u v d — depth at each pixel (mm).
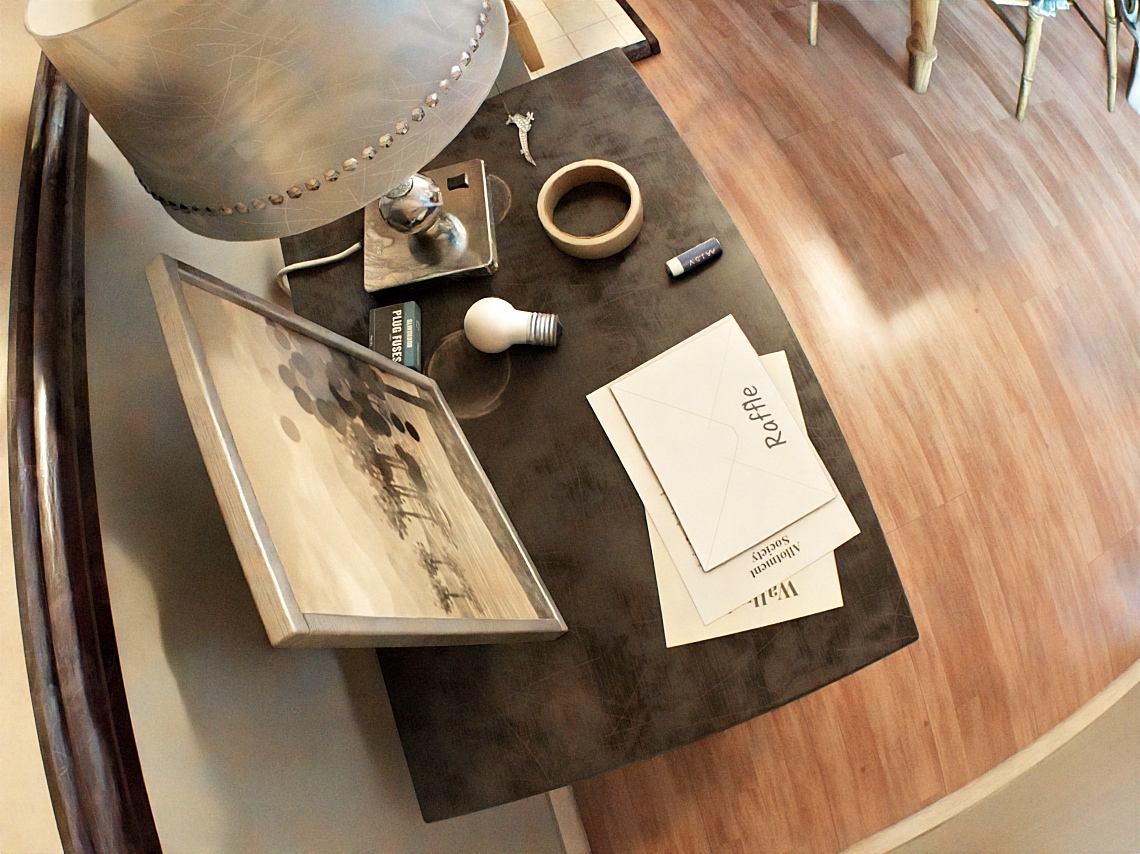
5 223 438
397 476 526
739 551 553
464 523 566
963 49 1239
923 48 1128
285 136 416
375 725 673
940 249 1170
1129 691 732
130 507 476
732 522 561
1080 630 892
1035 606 945
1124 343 965
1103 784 513
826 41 1368
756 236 1310
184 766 417
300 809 507
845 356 1193
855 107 1304
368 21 381
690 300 629
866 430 1147
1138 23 780
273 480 405
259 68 374
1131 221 992
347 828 551
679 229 651
